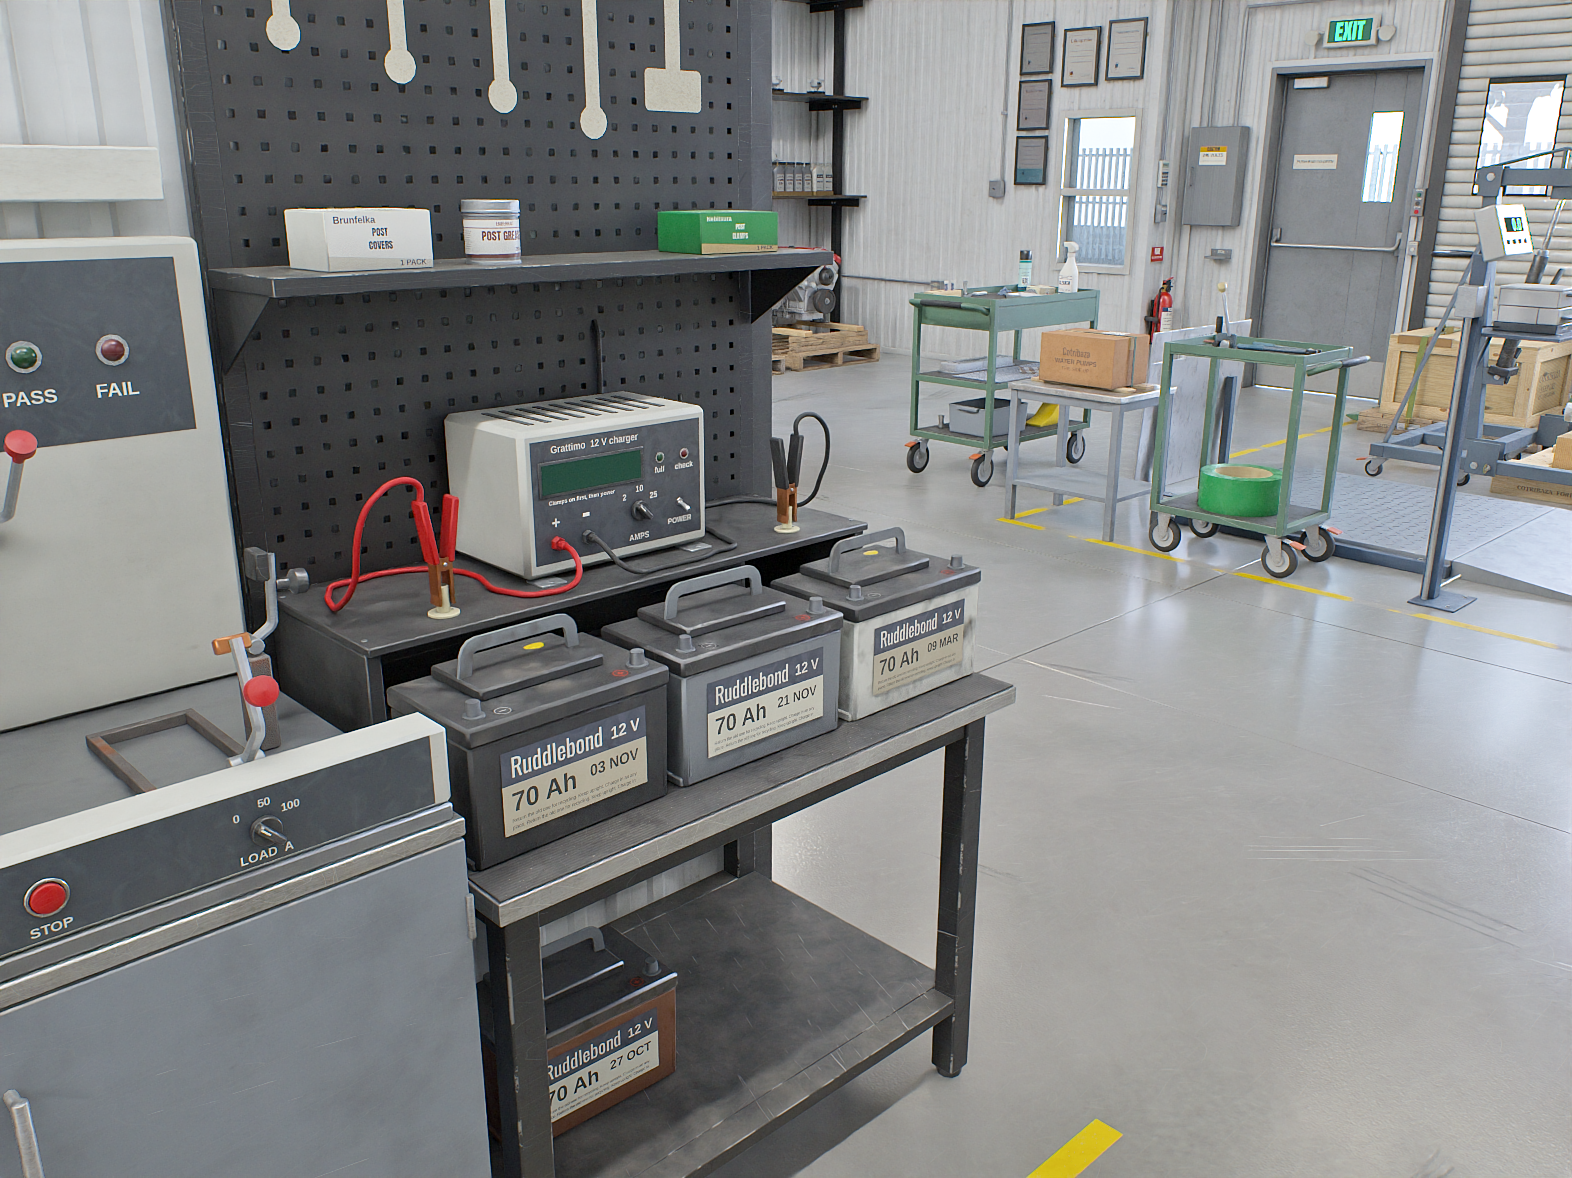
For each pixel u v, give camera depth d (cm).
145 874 111.8
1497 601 462.3
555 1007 179.4
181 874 114.0
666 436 186.1
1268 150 883.5
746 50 207.9
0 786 135.1
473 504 181.2
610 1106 184.9
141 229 157.1
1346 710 366.5
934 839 293.7
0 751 143.3
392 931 130.2
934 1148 200.2
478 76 177.1
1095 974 244.2
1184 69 903.2
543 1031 149.3
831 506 590.5
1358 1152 199.9
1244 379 931.2
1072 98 935.2
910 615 185.3
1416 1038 226.5
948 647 193.4
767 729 169.5
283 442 169.4
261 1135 124.9
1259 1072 217.7
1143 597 464.5
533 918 144.6
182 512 156.0
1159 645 416.8
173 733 148.2
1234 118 892.6
